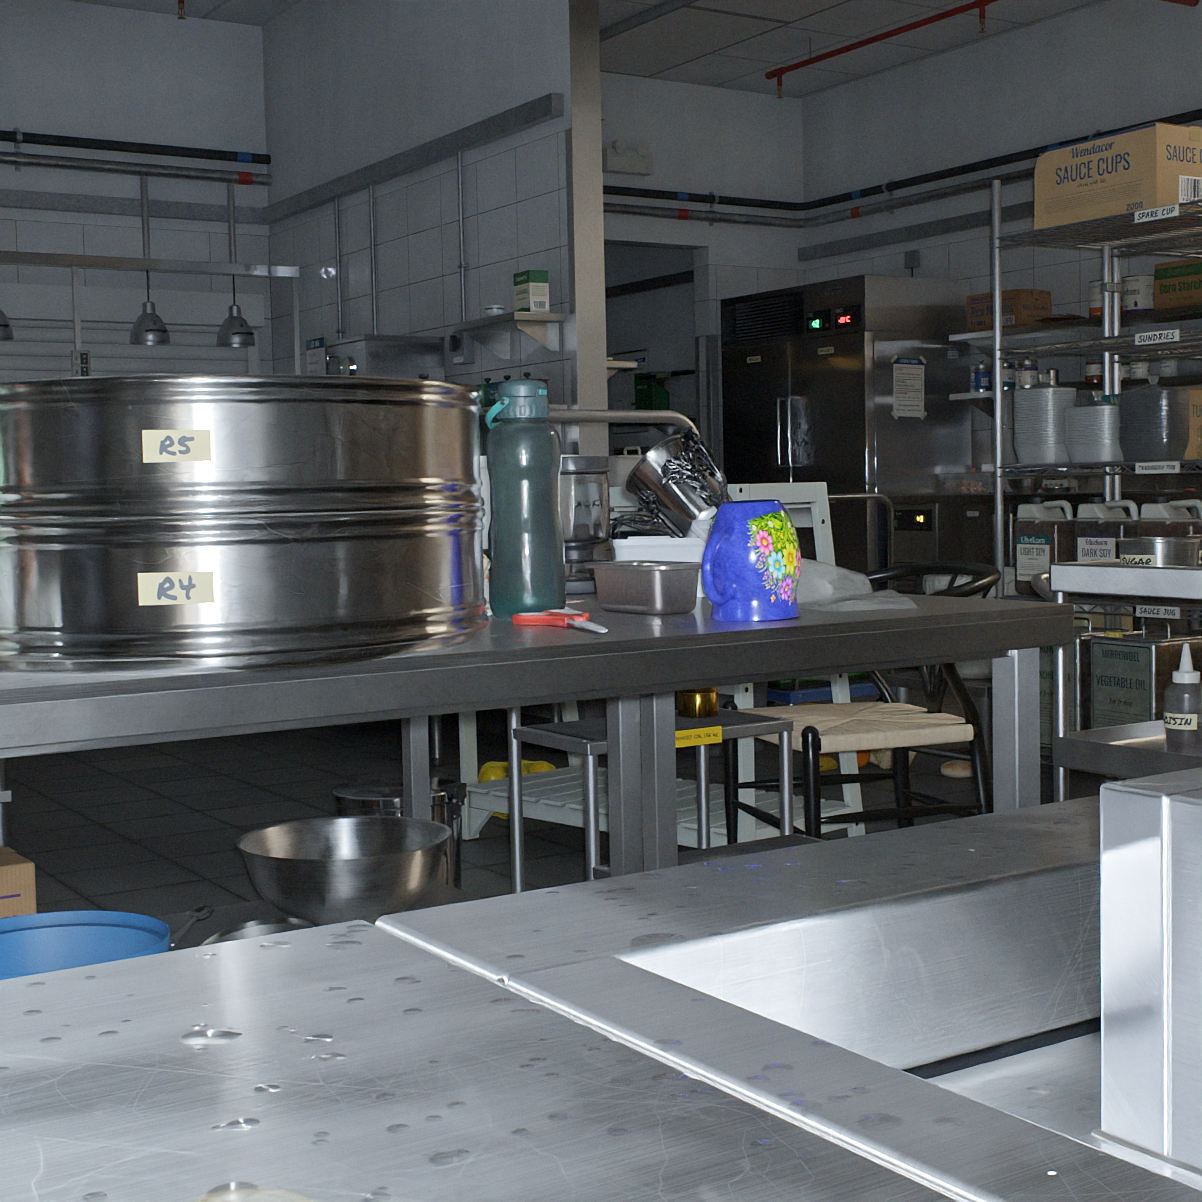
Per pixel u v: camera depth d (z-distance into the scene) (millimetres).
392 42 7118
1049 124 8514
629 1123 377
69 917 1982
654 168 9543
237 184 8243
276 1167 357
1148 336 4507
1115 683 4719
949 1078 588
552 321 6043
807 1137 367
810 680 6605
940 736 3469
